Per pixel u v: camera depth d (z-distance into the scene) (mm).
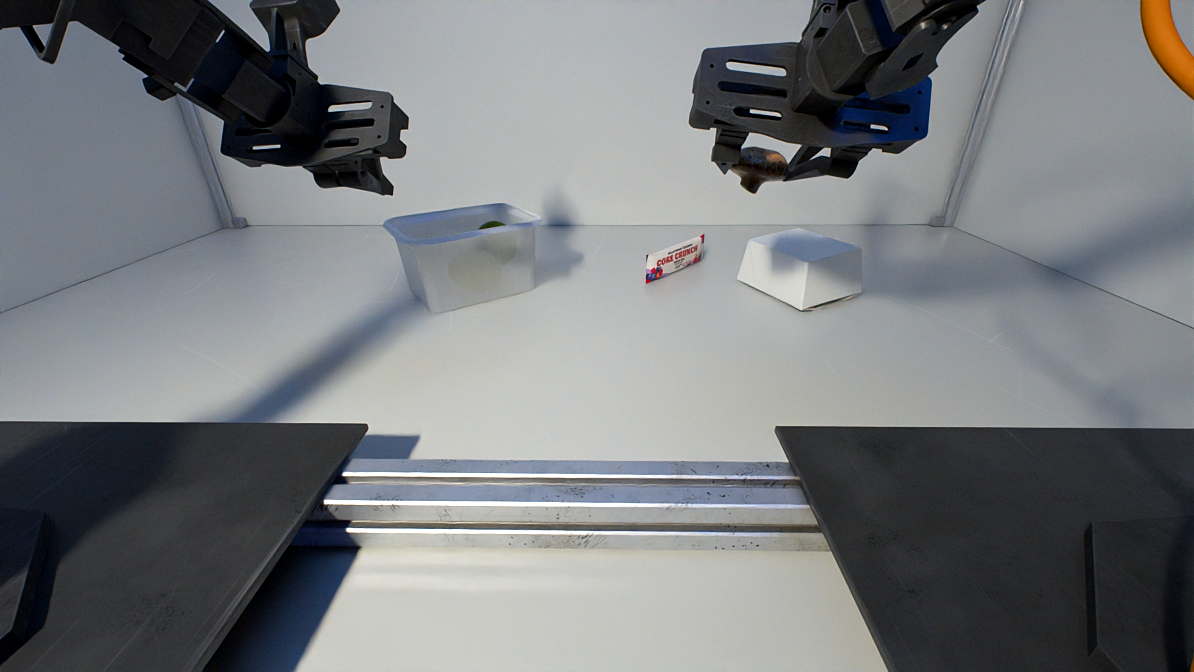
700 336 571
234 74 316
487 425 425
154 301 674
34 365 522
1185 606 218
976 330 580
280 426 351
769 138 934
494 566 301
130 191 816
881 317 613
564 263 804
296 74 359
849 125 328
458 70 891
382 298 678
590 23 854
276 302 668
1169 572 233
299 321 614
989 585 237
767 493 299
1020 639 214
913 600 231
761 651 255
